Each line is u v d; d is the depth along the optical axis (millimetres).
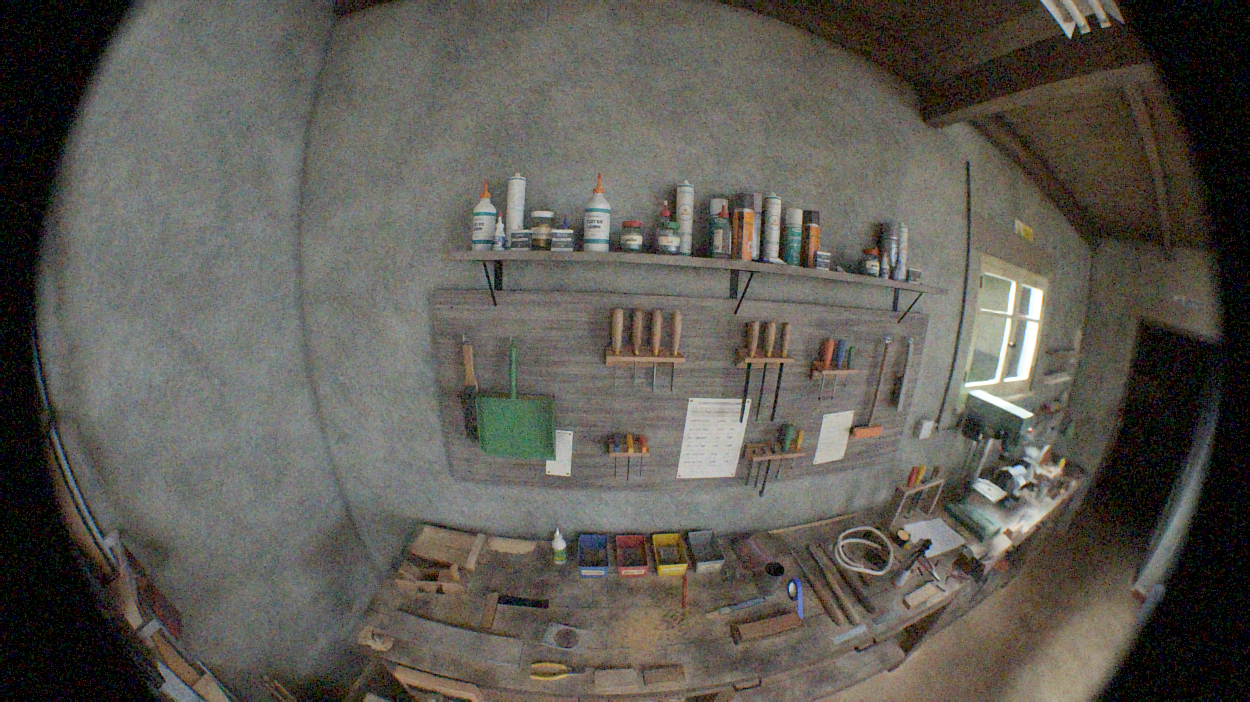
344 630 851
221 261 556
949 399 1190
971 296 1092
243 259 640
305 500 869
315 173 823
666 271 988
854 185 965
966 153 953
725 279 1004
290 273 848
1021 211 1028
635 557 1076
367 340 962
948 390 1158
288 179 759
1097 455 981
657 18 815
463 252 765
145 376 297
